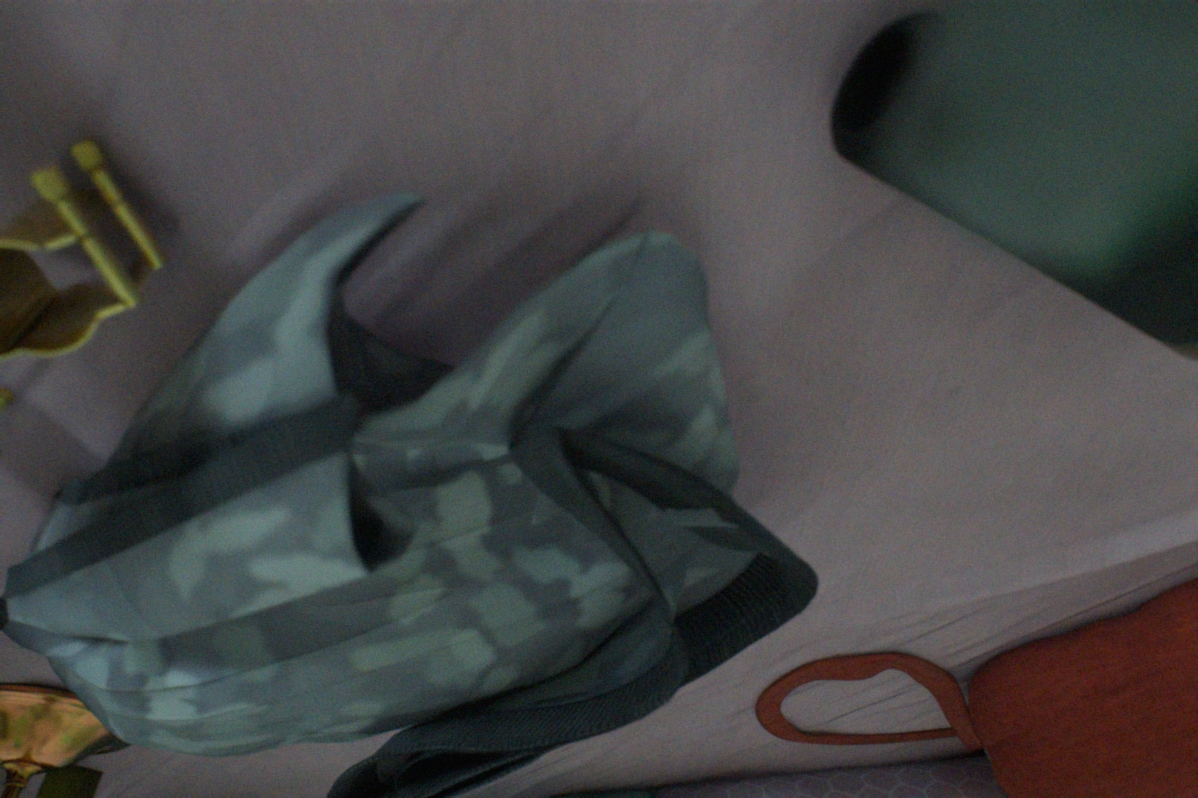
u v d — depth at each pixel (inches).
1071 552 13.26
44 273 7.39
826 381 9.45
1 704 14.49
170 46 5.84
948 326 8.82
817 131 6.85
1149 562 13.78
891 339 8.92
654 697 9.20
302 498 5.83
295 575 6.44
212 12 5.68
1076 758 14.00
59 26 5.69
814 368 9.26
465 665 10.44
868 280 8.19
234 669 10.20
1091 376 9.71
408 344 8.50
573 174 6.92
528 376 7.52
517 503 9.73
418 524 9.52
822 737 19.57
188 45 5.85
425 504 9.49
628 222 7.41
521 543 9.86
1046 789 14.18
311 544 6.07
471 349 8.64
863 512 11.75
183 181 6.78
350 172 6.87
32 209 6.17
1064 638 15.40
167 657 10.37
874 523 12.01
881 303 8.49
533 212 7.27
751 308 8.37
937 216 7.62
